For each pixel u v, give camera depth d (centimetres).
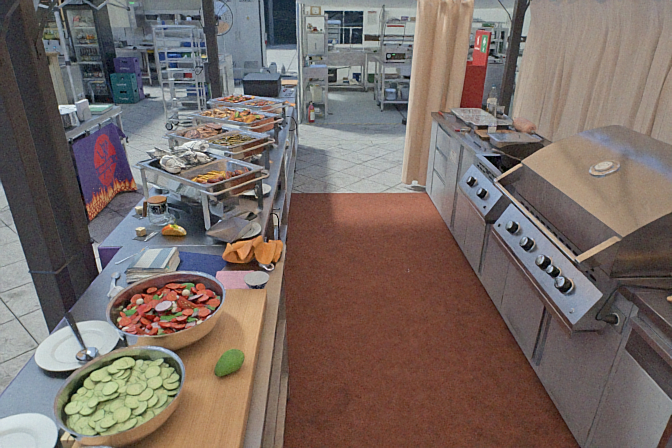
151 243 199.2
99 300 160.2
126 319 127.9
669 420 147.6
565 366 215.8
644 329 160.3
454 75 459.1
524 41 1136.9
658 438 156.9
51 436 107.4
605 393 185.8
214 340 134.1
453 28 453.7
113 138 465.3
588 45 337.0
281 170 367.8
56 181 171.5
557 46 393.3
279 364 183.5
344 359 260.6
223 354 121.0
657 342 154.1
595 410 192.6
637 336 166.9
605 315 178.3
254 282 165.7
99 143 435.7
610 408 182.7
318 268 351.5
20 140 147.8
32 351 264.5
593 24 331.8
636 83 288.9
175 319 127.5
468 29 436.4
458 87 461.4
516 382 246.0
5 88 140.9
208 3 416.5
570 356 211.4
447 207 410.1
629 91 294.1
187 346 131.6
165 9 1325.3
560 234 209.4
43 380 125.8
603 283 177.5
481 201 290.4
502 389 241.4
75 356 130.5
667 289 168.9
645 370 163.2
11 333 278.8
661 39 264.1
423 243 391.0
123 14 949.8
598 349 190.2
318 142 683.8
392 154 631.5
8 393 121.5
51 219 164.7
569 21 352.8
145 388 105.0
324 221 429.1
